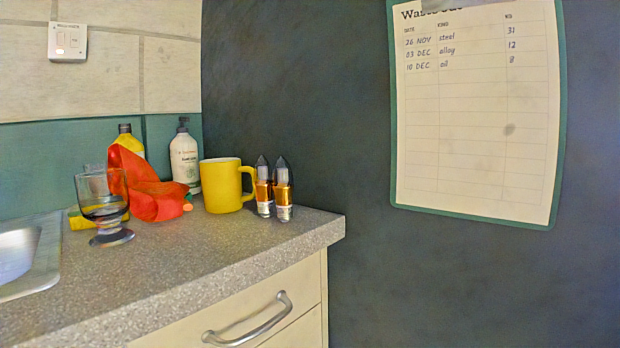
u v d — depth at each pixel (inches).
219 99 26.46
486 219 11.91
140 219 16.96
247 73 22.77
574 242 9.24
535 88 9.50
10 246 12.73
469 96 11.58
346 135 17.00
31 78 15.65
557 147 9.26
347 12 15.36
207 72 27.59
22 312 6.07
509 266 11.43
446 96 12.34
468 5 10.58
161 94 25.64
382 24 14.05
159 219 15.92
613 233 8.02
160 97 25.60
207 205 18.46
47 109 17.12
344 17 15.57
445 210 13.32
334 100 17.18
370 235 16.92
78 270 9.43
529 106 9.82
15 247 13.00
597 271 8.53
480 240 12.37
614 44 7.03
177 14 25.32
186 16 26.19
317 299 19.06
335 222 17.06
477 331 12.76
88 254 11.06
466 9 10.73
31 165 16.50
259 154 23.15
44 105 16.87
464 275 13.11
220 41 25.17
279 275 15.75
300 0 17.62
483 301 12.46
